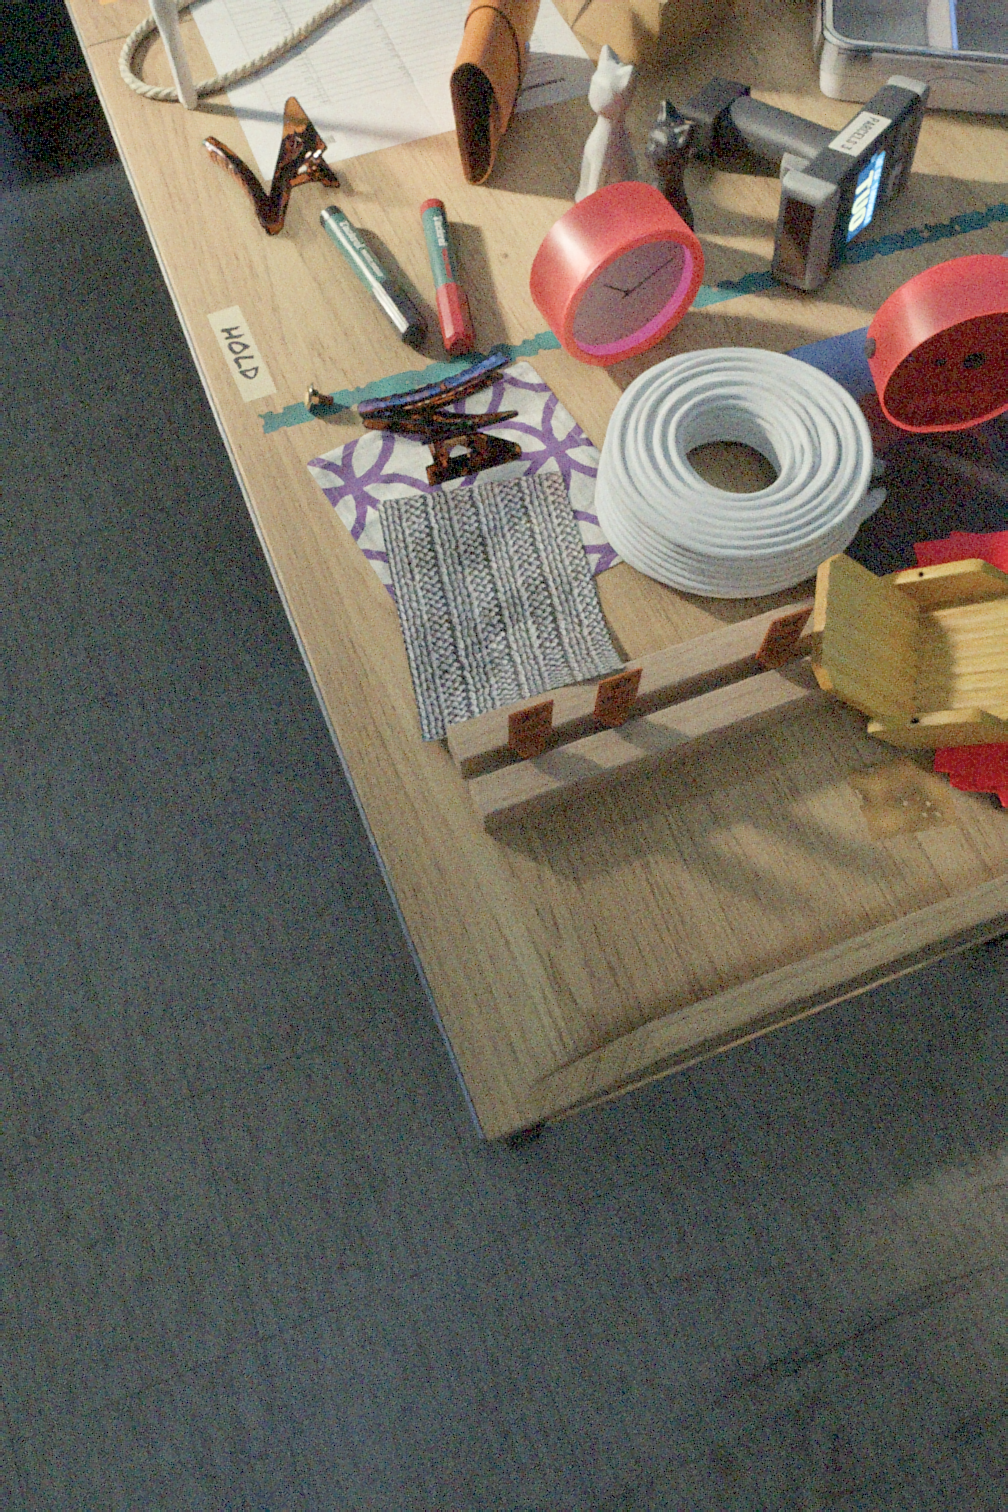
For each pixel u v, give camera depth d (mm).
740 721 624
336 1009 1438
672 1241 1326
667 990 591
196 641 1658
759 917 607
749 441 712
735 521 643
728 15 921
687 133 700
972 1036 1423
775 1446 1238
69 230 2006
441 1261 1317
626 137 779
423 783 639
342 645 676
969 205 830
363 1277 1310
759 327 780
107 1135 1374
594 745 616
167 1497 1218
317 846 1528
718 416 694
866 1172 1357
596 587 693
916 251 810
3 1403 1255
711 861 620
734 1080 1401
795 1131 1376
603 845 624
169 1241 1325
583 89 882
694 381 687
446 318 759
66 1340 1282
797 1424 1247
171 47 824
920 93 770
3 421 1828
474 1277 1310
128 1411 1253
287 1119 1383
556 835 627
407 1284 1307
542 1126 1139
